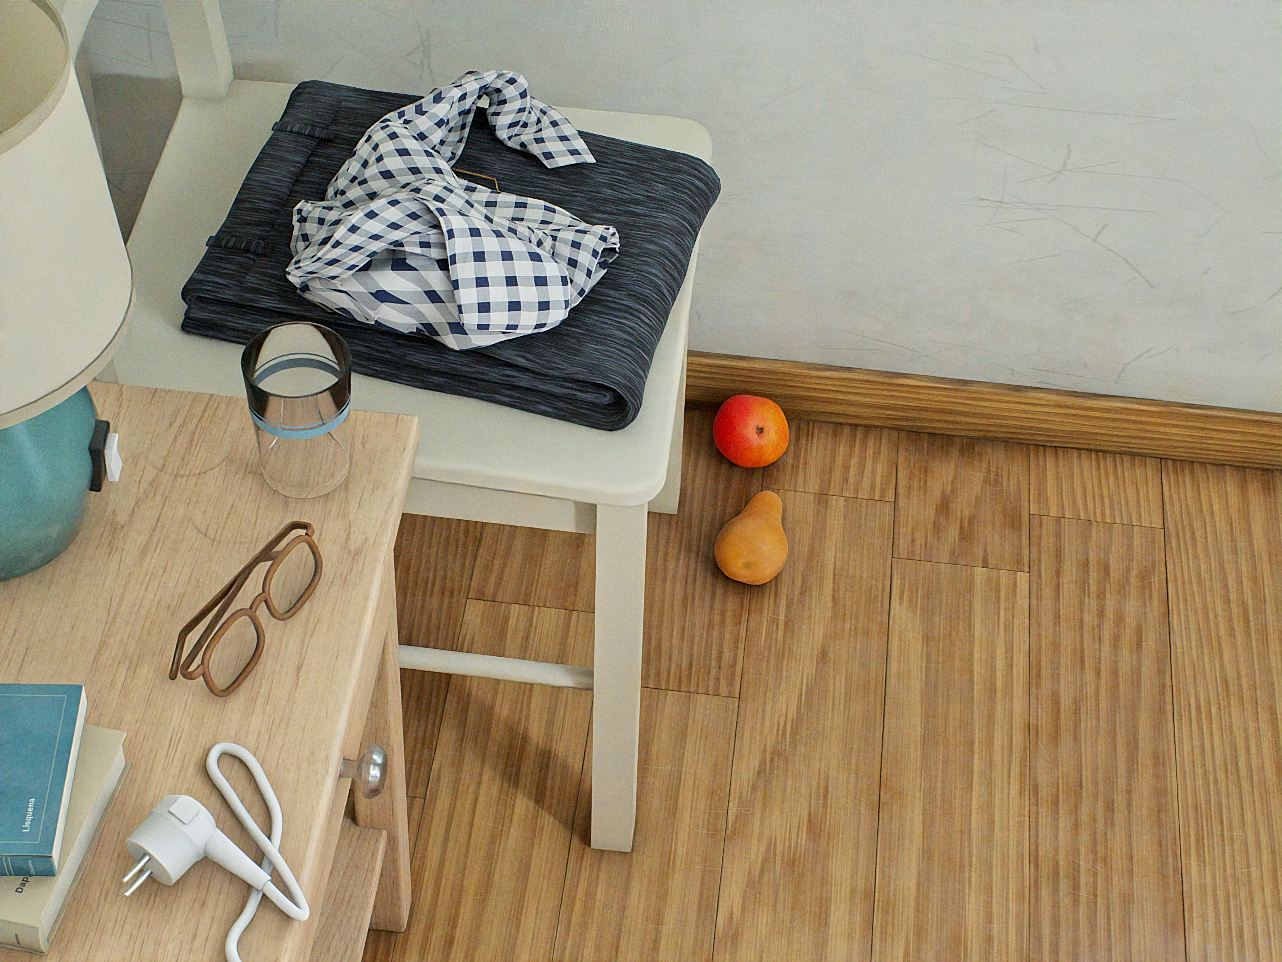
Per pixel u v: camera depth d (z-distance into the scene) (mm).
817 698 2168
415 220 1684
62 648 1452
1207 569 2292
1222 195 2158
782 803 2089
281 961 1312
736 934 1997
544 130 1879
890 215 2217
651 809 2079
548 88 2154
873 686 2180
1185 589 2274
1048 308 2279
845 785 2105
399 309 1712
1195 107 2091
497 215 1817
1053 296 2267
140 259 1854
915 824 2080
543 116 1892
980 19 2049
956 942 2001
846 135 2155
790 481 2348
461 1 2095
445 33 2122
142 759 1399
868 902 2024
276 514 1532
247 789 1388
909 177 2182
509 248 1704
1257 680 2203
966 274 2259
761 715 2153
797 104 2136
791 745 2132
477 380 1765
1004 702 2174
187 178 1921
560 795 2085
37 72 1367
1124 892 2041
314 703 1432
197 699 1430
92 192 1313
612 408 1752
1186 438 2364
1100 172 2154
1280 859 2070
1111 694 2185
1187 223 2185
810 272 2279
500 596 2234
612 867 2037
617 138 1980
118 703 1426
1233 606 2262
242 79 2185
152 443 1570
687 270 1875
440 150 1868
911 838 2070
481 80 1873
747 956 1984
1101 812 2096
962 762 2127
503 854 2042
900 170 2177
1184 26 2031
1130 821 2091
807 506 2327
